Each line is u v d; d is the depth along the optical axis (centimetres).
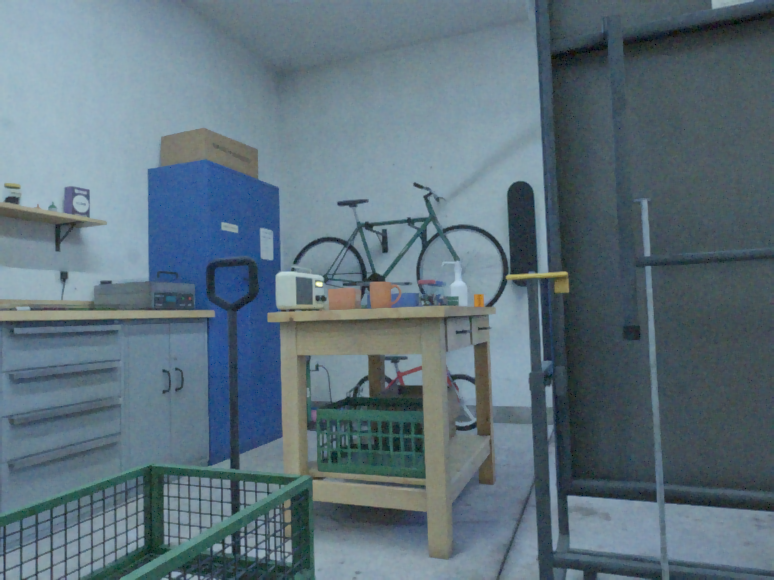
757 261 111.9
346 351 202.9
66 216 266.1
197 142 336.0
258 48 448.7
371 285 199.7
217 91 412.1
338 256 425.6
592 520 217.0
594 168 123.7
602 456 120.8
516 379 411.3
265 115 471.7
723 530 203.2
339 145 471.5
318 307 228.2
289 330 211.6
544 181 127.5
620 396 120.0
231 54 430.7
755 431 110.9
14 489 210.5
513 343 413.1
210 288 129.4
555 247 121.9
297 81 488.8
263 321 373.9
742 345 112.2
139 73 341.0
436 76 442.8
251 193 368.2
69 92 294.2
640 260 111.5
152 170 341.1
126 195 326.7
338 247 468.2
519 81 419.0
